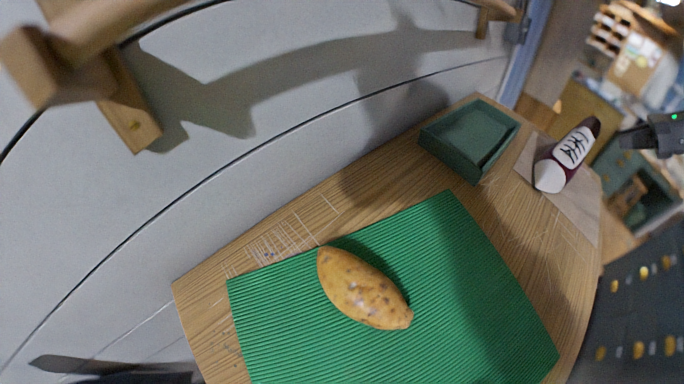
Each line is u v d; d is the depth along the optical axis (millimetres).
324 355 159
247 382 140
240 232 248
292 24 129
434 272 203
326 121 231
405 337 165
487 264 200
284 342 167
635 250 460
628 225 876
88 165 77
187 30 84
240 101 149
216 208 199
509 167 297
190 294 196
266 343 165
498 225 234
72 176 68
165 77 94
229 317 183
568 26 567
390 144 337
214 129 148
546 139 353
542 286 173
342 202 271
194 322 175
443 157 299
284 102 179
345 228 248
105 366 150
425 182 285
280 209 269
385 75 238
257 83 149
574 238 201
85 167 75
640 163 640
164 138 119
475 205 256
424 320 174
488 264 200
